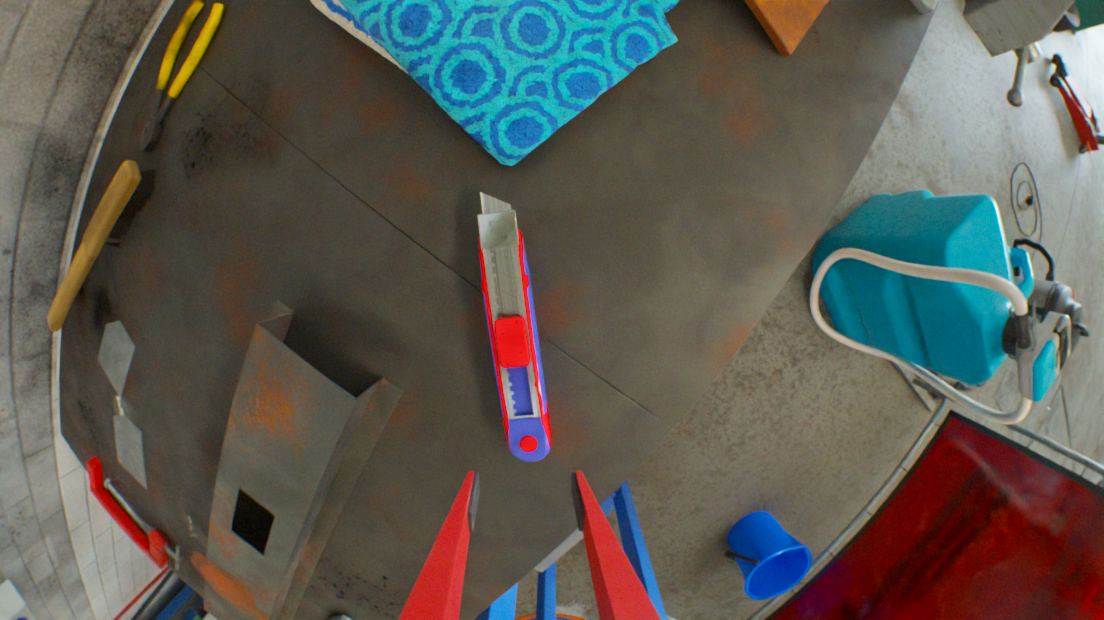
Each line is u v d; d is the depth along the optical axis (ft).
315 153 0.808
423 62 0.649
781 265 0.878
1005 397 4.325
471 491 0.534
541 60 0.695
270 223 0.828
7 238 0.482
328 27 0.759
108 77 0.669
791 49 0.768
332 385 0.739
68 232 0.791
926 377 2.876
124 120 0.745
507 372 0.841
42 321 0.758
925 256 2.282
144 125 0.722
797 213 0.861
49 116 0.498
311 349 0.876
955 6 3.353
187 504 0.950
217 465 0.924
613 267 0.868
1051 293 2.657
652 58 0.802
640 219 0.855
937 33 3.447
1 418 0.530
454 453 0.923
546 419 0.847
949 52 3.489
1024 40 0.530
